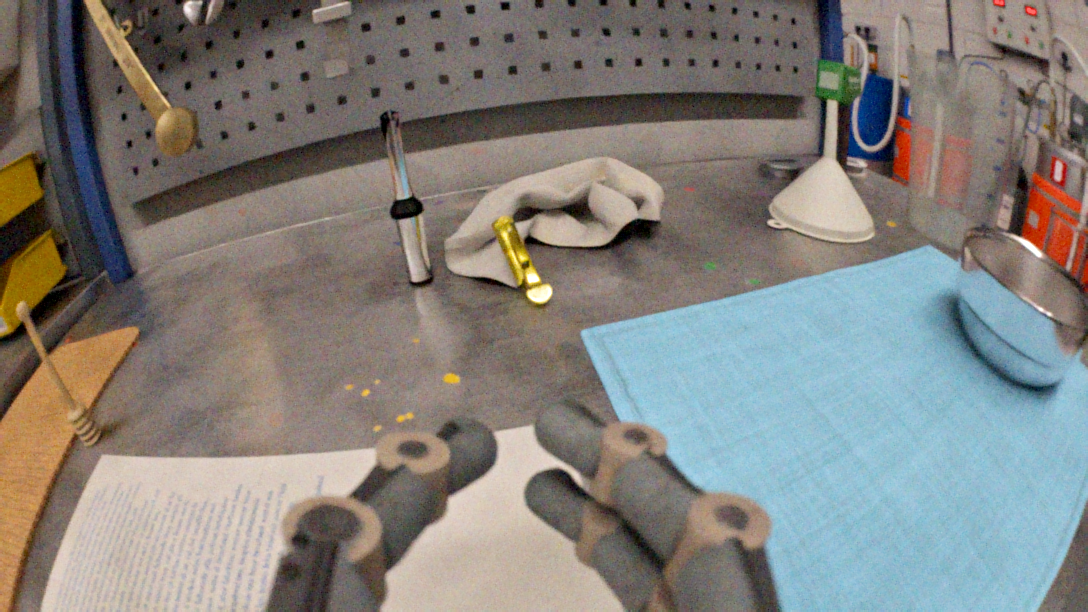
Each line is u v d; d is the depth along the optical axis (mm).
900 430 152
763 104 557
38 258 351
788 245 336
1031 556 55
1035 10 464
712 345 236
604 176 419
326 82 429
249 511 162
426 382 240
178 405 229
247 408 227
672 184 496
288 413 223
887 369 188
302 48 404
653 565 72
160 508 155
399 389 236
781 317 250
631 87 497
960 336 192
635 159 564
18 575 73
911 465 133
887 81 1408
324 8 350
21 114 303
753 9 466
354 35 411
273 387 244
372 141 492
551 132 529
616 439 84
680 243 358
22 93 288
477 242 364
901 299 242
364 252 412
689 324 257
